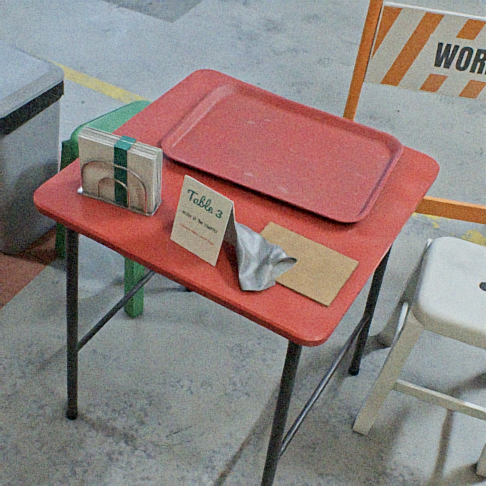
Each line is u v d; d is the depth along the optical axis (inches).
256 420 75.57
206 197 49.12
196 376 78.72
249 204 55.66
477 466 73.78
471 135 116.14
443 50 73.60
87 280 86.91
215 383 78.31
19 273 86.68
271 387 78.63
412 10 71.32
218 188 56.64
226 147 60.20
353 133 63.21
